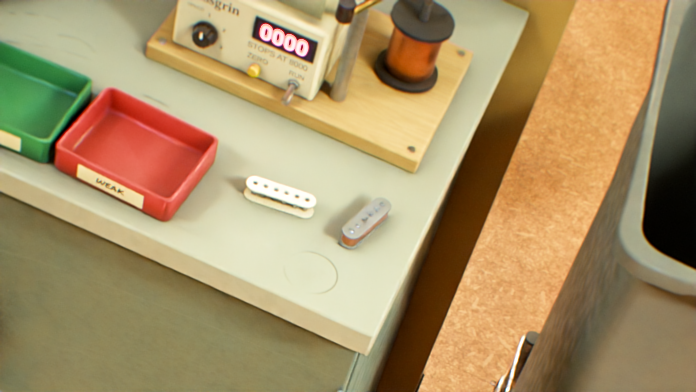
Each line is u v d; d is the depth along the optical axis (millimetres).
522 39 1671
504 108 1750
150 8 1502
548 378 1727
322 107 1435
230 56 1430
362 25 1369
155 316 1416
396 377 2168
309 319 1305
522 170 2786
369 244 1358
